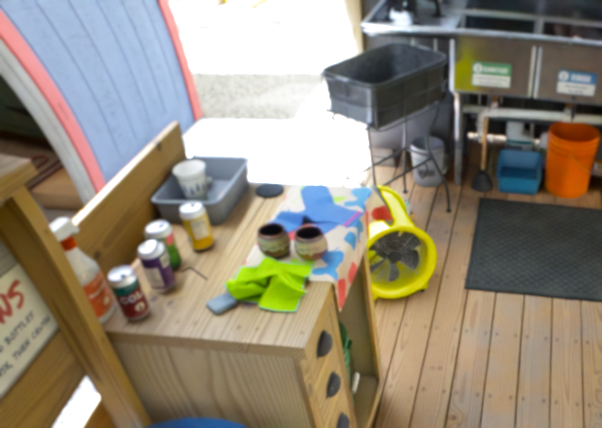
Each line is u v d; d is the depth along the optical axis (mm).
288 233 1660
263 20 5751
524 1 3263
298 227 1676
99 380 1446
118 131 3284
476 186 3627
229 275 1526
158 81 3593
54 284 1214
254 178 3617
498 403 2528
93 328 1322
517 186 3602
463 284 3043
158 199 1625
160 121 3682
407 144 3638
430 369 2634
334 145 3934
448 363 2666
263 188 1791
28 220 1095
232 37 5383
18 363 1200
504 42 2952
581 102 3204
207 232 1559
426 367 2641
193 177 1651
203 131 4032
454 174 3763
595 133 3531
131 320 1398
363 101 2596
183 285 1491
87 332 1319
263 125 4111
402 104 2716
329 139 3993
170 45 3675
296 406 1564
